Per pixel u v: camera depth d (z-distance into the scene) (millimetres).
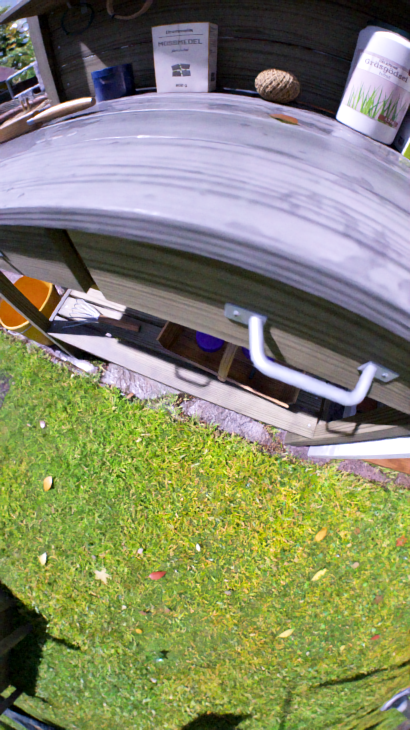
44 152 164
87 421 905
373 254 105
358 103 162
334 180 131
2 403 898
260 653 556
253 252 112
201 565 730
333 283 108
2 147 222
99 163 137
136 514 793
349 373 202
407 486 799
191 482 832
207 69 199
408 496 779
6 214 135
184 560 728
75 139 169
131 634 592
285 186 122
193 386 677
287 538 746
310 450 856
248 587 682
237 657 552
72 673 428
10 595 588
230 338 237
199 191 117
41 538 727
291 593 675
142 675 480
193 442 889
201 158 133
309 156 144
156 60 184
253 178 124
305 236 106
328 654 512
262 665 519
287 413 653
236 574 715
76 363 985
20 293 561
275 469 846
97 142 157
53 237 179
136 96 252
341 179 133
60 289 1117
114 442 868
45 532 738
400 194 138
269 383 660
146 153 139
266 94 216
